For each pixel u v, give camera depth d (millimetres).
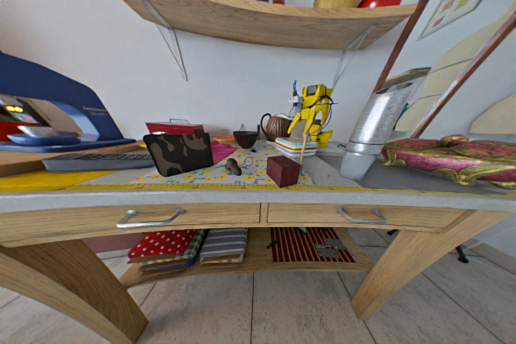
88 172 285
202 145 308
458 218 353
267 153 505
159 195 230
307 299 700
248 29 560
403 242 454
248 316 636
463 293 839
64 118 777
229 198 244
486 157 293
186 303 672
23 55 675
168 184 252
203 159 323
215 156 421
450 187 304
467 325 730
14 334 663
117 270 808
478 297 838
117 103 746
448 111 877
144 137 240
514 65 803
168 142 259
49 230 293
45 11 621
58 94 345
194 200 241
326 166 399
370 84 768
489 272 973
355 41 619
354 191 265
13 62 310
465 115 898
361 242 1031
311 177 317
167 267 524
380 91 263
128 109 759
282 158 289
